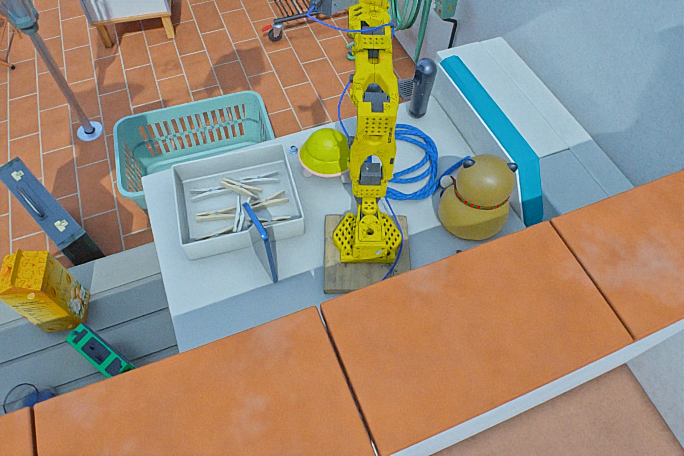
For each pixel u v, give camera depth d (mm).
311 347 565
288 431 515
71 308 1017
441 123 966
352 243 775
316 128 954
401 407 530
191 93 2282
